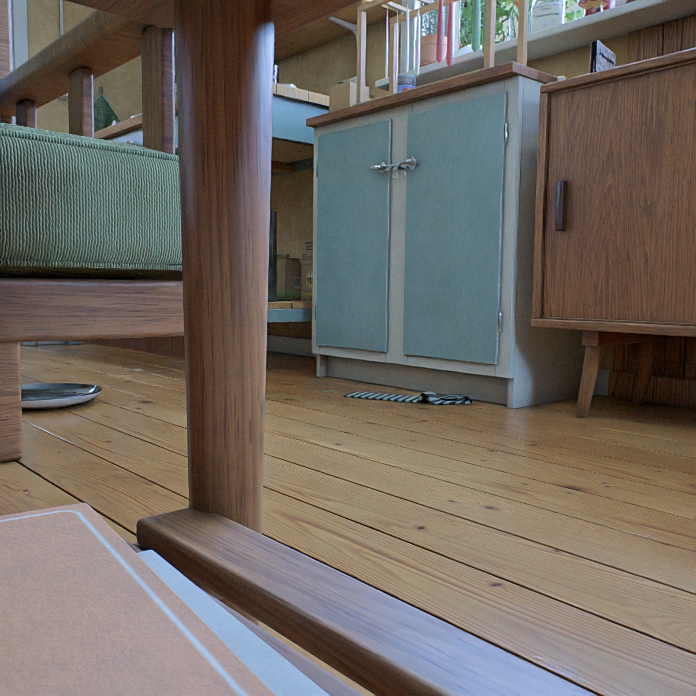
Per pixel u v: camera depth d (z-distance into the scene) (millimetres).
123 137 2730
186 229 296
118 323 536
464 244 1746
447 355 1802
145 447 1244
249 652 163
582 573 718
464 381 1840
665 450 1274
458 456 1207
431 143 1813
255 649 165
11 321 485
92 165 500
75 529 135
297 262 2627
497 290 1677
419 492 990
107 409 1615
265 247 304
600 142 1483
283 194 2993
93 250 506
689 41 1718
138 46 757
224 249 291
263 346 311
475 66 2119
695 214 1346
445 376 1888
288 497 960
